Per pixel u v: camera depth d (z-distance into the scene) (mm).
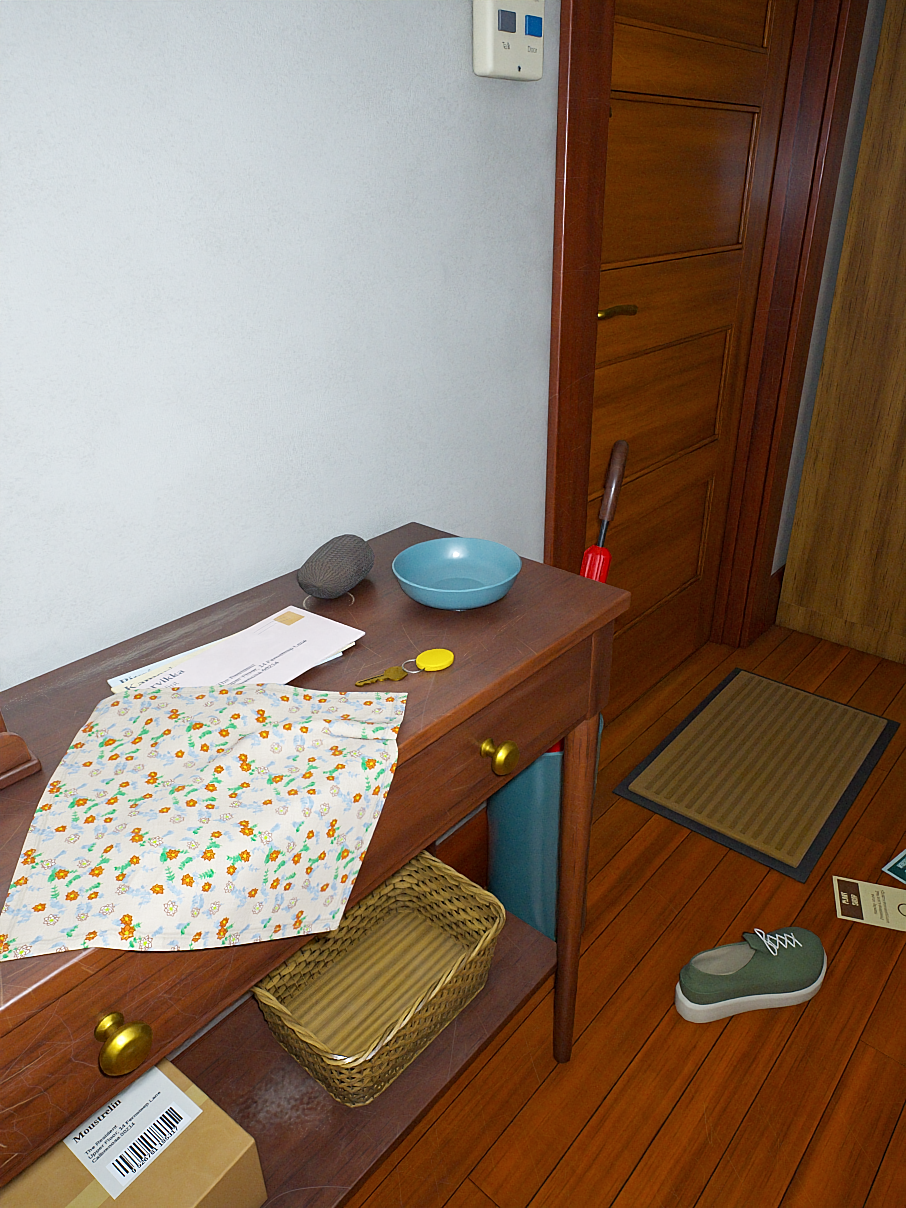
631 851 1644
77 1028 517
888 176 1876
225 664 764
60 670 779
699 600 2236
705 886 1560
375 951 1177
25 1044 491
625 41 1314
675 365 1776
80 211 704
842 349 2070
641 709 2083
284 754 653
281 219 852
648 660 2096
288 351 905
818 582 2328
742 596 2270
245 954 616
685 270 1666
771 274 1910
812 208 1823
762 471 2105
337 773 630
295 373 921
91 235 717
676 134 1522
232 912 564
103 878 540
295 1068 1028
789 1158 1125
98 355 751
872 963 1400
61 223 696
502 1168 1122
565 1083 1225
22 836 579
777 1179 1102
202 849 557
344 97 866
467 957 1027
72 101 676
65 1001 504
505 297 1151
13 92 643
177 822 577
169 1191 804
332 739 669
